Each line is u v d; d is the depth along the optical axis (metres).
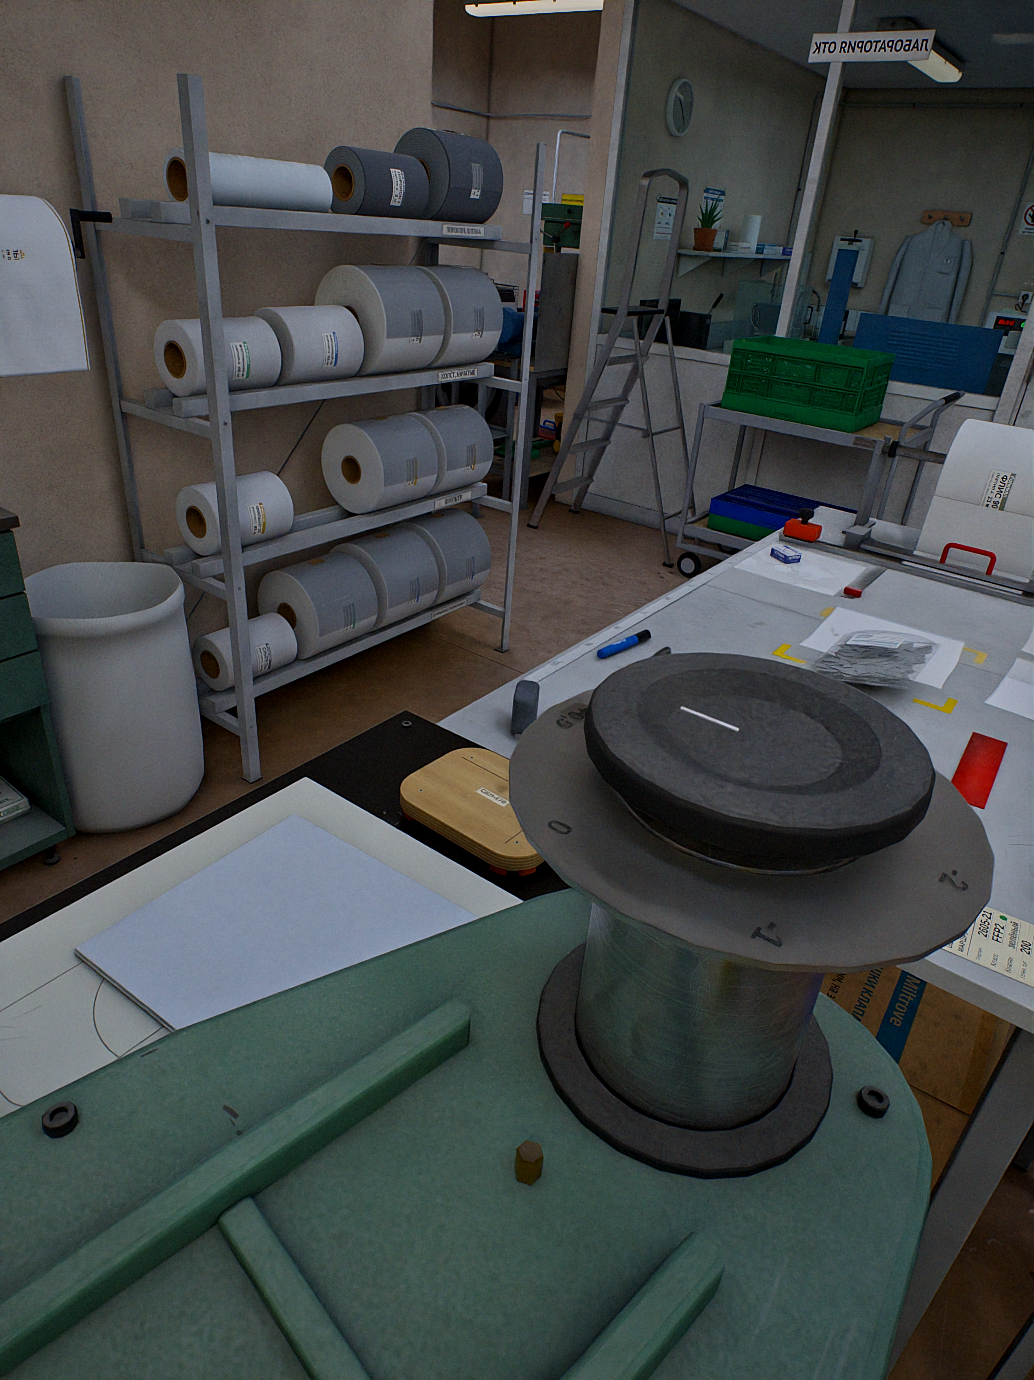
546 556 4.395
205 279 1.880
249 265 2.473
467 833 0.911
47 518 2.256
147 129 2.127
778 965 0.282
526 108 7.844
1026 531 1.949
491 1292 0.333
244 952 0.744
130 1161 0.367
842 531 2.229
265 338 2.221
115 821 2.251
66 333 1.846
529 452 4.922
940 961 0.913
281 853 0.860
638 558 4.473
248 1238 0.336
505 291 5.448
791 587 1.859
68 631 1.976
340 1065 0.415
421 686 3.105
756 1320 0.331
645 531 4.878
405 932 0.779
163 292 2.298
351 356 2.441
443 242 2.899
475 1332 0.321
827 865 0.326
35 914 0.808
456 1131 0.390
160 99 2.127
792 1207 0.371
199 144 1.769
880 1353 0.326
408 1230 0.351
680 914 0.299
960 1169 1.041
